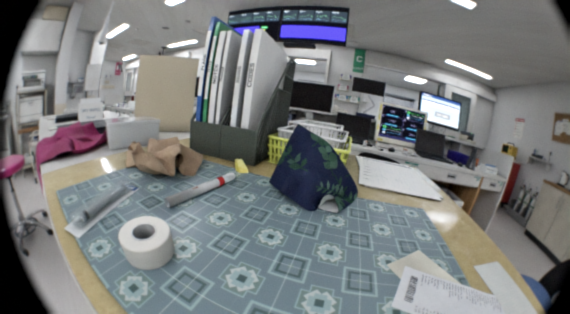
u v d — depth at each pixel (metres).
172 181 0.279
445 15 1.464
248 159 0.430
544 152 1.305
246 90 0.408
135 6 1.731
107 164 0.271
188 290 0.107
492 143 2.954
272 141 0.490
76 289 0.338
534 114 1.573
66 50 1.054
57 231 0.078
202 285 0.117
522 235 1.219
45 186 0.115
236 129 0.422
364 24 2.489
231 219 0.220
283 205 0.277
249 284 0.131
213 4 2.215
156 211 0.193
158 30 3.002
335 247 0.196
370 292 0.132
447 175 1.360
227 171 0.370
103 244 0.108
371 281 0.145
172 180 0.283
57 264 0.351
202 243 0.166
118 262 0.100
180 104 0.673
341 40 2.157
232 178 0.327
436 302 0.106
